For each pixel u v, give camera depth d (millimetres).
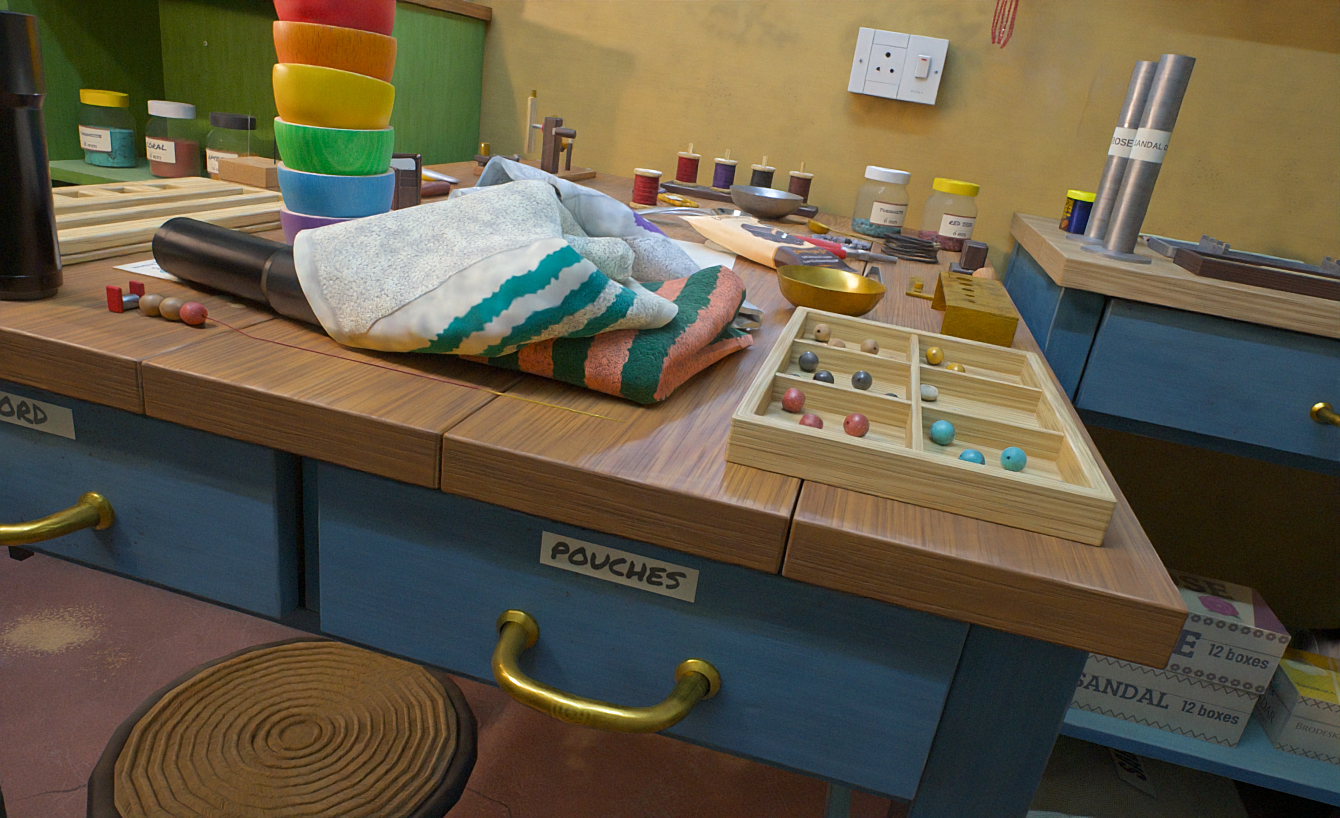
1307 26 1098
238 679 759
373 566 397
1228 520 1323
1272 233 1183
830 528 331
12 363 400
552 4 1304
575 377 418
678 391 450
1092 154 1203
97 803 626
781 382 437
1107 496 342
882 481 360
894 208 1111
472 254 412
